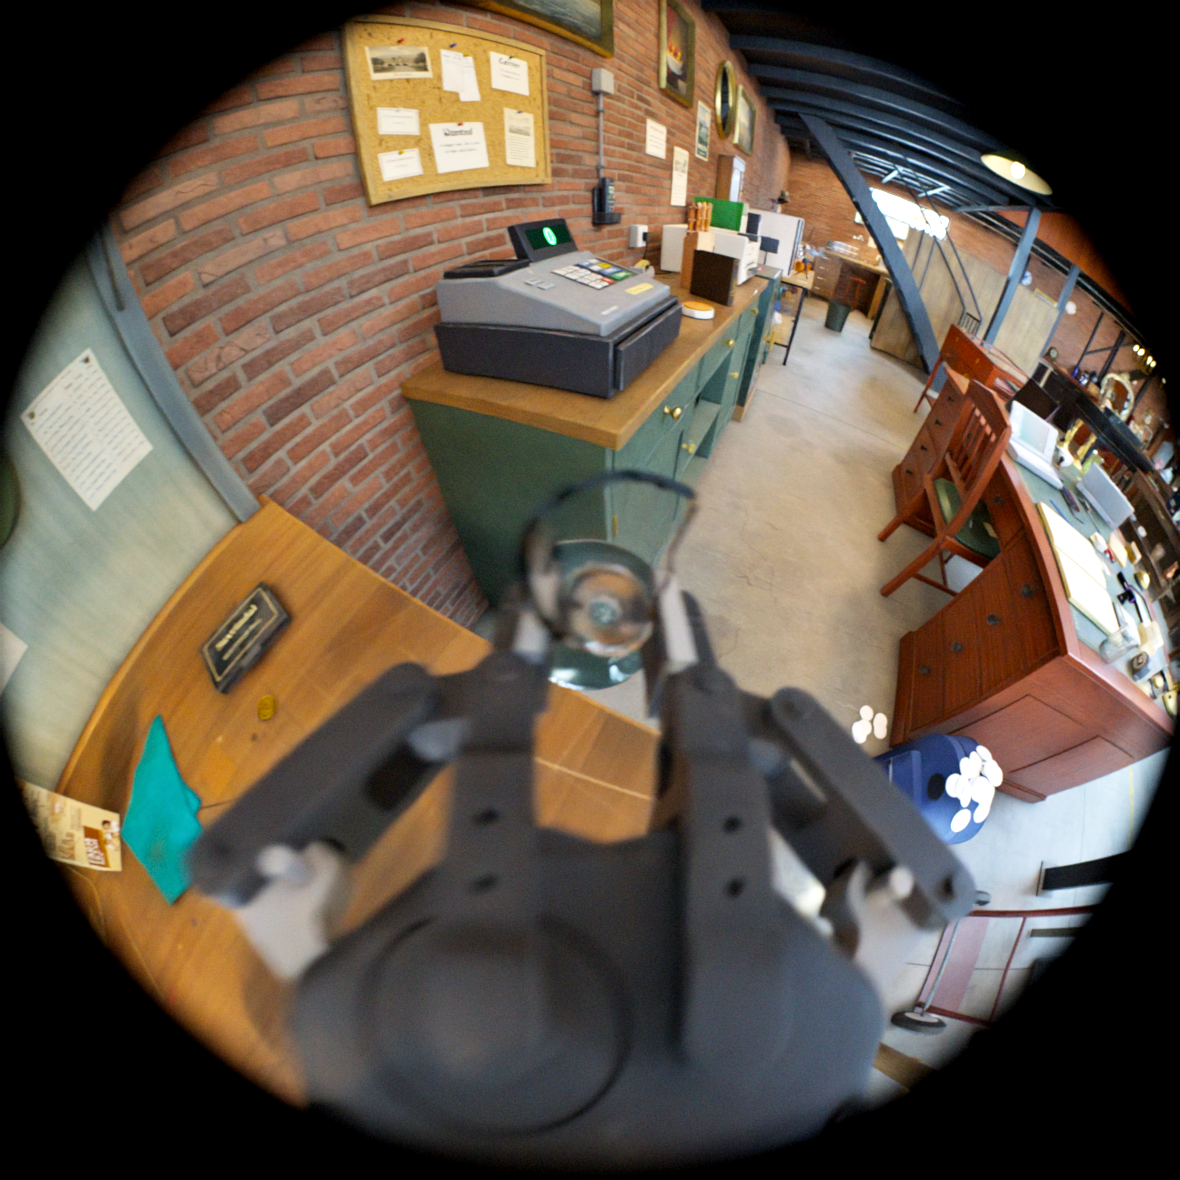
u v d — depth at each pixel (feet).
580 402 1.910
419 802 0.836
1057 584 1.645
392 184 1.312
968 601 2.920
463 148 1.460
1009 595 2.256
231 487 1.343
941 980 1.535
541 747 0.932
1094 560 1.699
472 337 1.927
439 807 0.830
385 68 0.693
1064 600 1.555
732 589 4.722
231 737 0.884
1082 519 2.146
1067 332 7.649
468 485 2.788
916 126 2.985
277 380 1.481
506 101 1.379
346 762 0.165
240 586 1.249
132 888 0.454
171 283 0.723
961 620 2.955
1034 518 2.081
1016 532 2.308
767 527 5.351
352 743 0.175
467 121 1.326
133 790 0.641
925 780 2.314
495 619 4.532
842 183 7.103
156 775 0.719
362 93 0.748
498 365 2.019
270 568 1.301
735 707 0.219
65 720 0.649
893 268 7.450
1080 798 2.152
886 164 6.897
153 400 0.859
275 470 1.702
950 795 1.949
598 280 1.879
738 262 2.828
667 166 3.488
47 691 0.563
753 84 3.953
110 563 0.874
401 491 2.704
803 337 10.903
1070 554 1.763
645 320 1.887
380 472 2.445
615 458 2.017
